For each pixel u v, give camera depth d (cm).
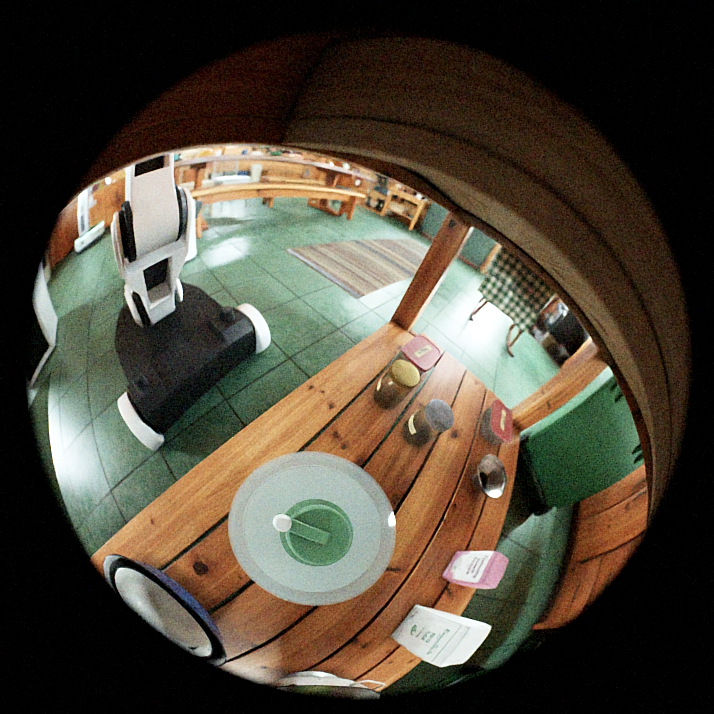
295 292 112.0
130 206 12.0
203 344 51.7
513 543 53.3
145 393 33.8
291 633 13.2
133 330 44.3
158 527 18.1
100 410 33.1
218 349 53.4
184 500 25.4
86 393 30.4
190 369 45.7
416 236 350.5
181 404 45.7
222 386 65.0
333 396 54.1
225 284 98.3
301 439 44.1
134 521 14.8
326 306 112.4
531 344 214.6
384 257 194.8
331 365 60.3
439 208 327.1
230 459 35.4
